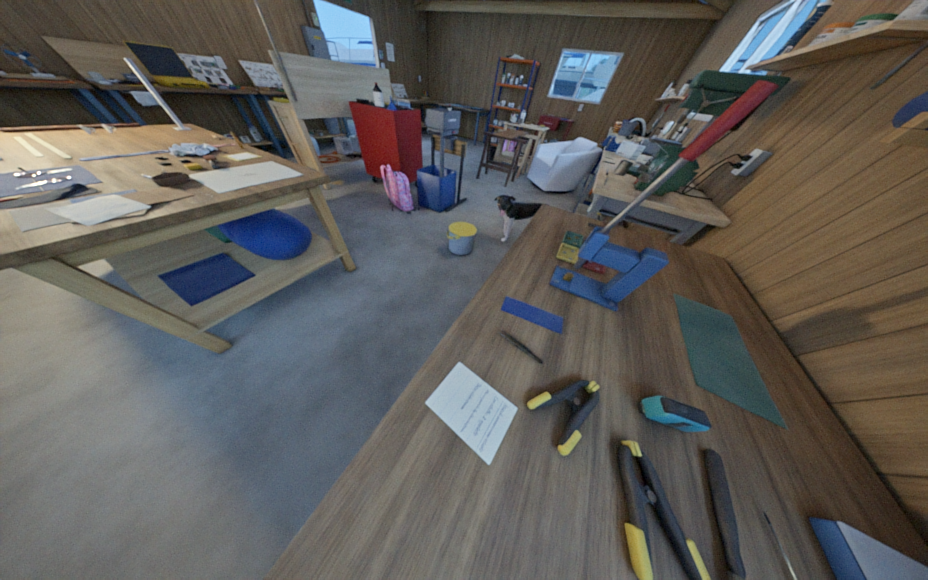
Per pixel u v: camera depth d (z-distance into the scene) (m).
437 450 0.330
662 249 0.894
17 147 0.949
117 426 0.845
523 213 1.946
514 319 0.535
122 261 1.207
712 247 1.009
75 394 0.905
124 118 2.309
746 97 0.297
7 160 0.853
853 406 0.436
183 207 0.742
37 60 1.890
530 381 0.424
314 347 1.164
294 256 1.341
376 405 0.994
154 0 2.200
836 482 0.355
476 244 2.093
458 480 0.307
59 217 0.632
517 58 4.249
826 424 0.424
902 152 0.558
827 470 0.366
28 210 0.640
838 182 0.660
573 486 0.316
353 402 0.993
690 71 3.097
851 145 0.677
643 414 0.401
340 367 1.102
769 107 1.126
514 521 0.284
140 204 0.711
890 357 0.425
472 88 5.277
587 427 0.375
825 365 0.499
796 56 0.918
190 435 0.849
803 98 0.947
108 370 0.982
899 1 0.764
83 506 0.695
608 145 2.095
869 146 0.632
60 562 0.618
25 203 0.660
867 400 0.425
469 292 1.599
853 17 0.914
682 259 0.850
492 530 0.276
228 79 2.752
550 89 4.592
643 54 3.698
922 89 0.584
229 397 0.955
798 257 0.659
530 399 0.399
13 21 1.759
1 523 0.655
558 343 0.497
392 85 4.804
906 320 0.429
